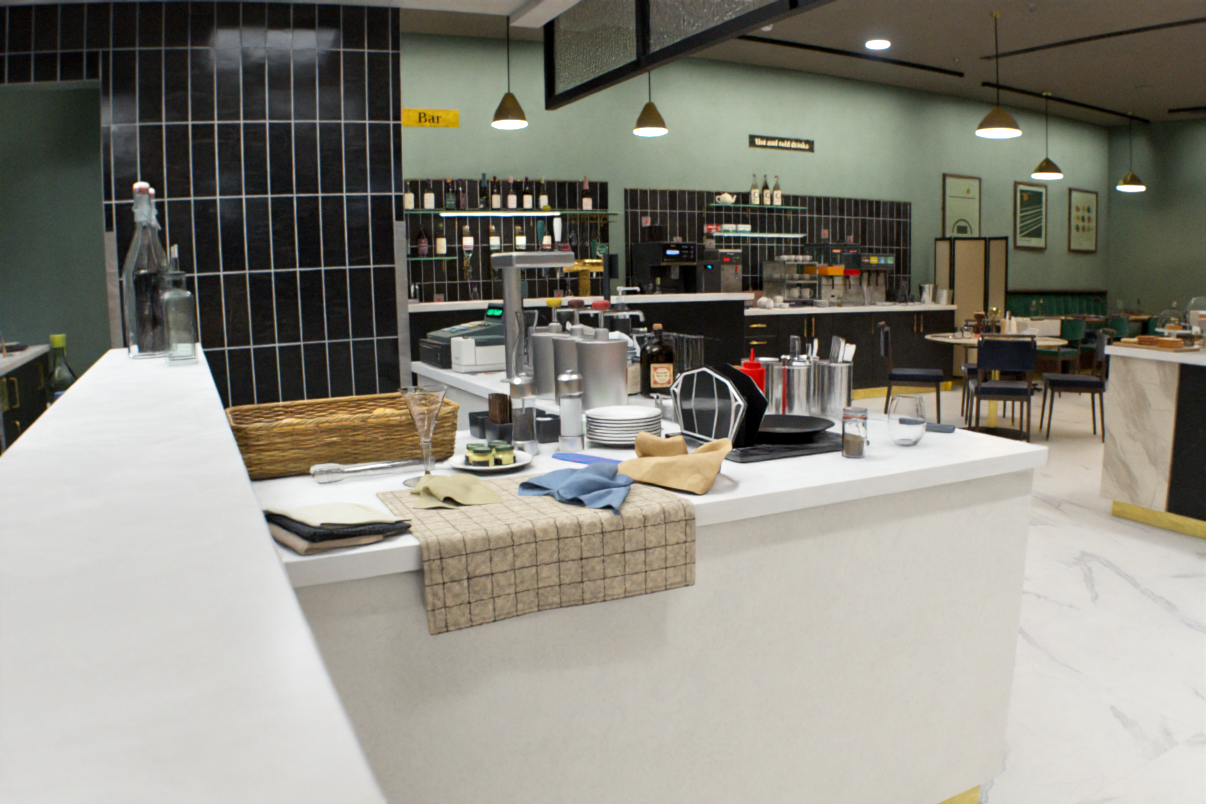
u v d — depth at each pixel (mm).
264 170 3497
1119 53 7131
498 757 1413
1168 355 4081
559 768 1467
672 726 1556
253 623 331
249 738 244
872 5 6313
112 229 3269
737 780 1645
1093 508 4699
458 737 1376
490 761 1408
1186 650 2844
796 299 8522
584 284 5855
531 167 7648
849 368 2294
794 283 8891
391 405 2043
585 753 1485
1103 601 3354
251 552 418
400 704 1325
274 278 3589
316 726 253
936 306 9049
